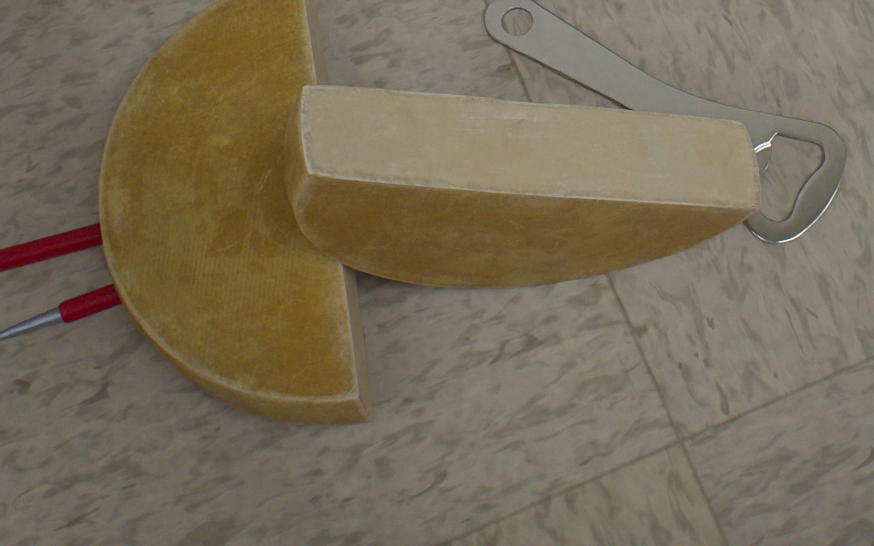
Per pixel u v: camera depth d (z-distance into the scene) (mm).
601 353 647
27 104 679
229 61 650
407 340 648
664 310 652
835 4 695
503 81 683
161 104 645
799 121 676
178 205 629
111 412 639
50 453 634
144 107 645
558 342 648
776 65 686
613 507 628
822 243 661
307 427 637
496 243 617
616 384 643
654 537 624
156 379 643
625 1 695
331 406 606
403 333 649
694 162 623
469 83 683
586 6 694
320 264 621
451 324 650
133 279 621
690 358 646
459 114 593
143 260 623
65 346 647
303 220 588
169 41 654
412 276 633
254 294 617
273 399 605
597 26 691
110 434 636
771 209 666
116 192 633
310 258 621
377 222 594
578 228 617
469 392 642
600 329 650
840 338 649
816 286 656
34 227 662
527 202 595
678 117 629
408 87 682
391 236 604
